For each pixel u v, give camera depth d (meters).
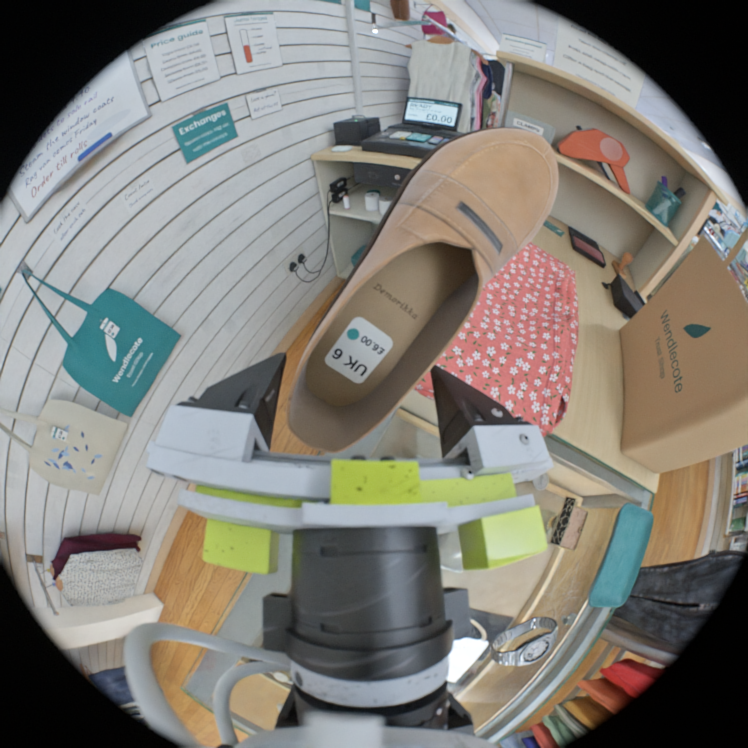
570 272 0.352
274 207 0.825
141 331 0.541
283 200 0.841
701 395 0.109
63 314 0.278
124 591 0.467
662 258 0.267
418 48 0.454
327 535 0.065
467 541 0.080
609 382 0.304
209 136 0.389
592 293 0.385
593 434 0.274
